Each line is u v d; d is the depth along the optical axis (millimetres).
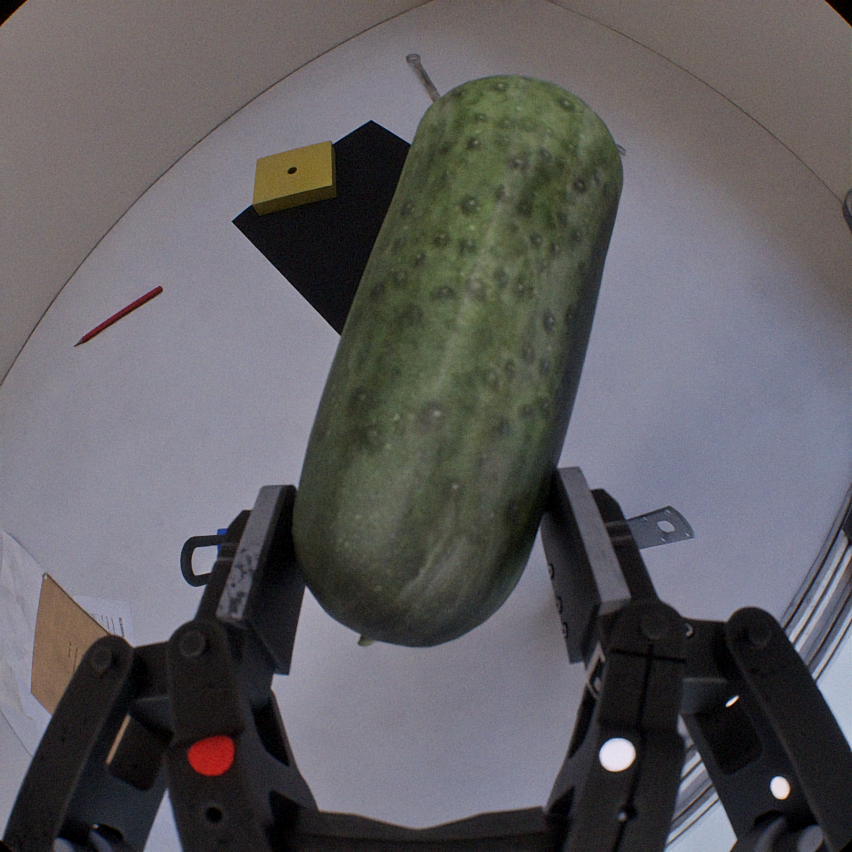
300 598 94
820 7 168
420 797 335
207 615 72
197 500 396
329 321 415
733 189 419
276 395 407
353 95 472
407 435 76
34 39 167
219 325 424
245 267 433
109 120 340
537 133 76
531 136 76
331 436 83
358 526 75
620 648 57
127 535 394
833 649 294
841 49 200
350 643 366
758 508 359
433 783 337
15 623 383
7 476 419
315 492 82
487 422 76
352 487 77
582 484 89
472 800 331
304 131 465
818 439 364
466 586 77
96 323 440
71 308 450
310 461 87
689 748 311
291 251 432
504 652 357
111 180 411
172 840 326
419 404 76
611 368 392
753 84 386
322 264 427
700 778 312
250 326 421
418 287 78
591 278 88
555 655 353
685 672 55
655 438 379
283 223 439
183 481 400
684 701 58
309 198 433
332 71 486
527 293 77
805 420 369
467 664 357
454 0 515
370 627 78
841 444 360
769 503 359
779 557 348
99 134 343
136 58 297
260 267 432
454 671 357
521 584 366
